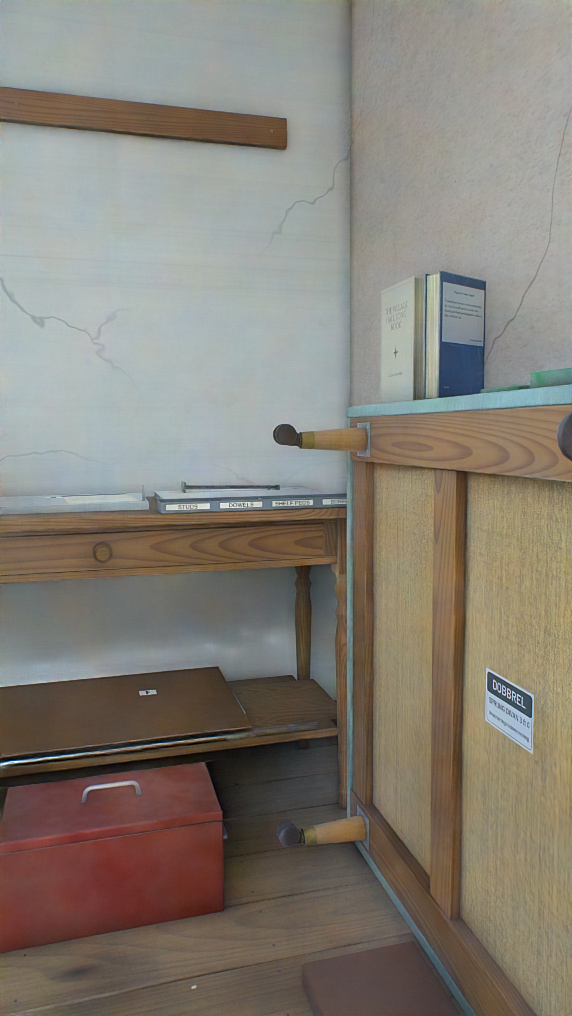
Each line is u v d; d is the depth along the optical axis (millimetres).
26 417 1779
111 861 1252
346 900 1343
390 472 1334
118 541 1464
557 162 1102
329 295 1949
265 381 1925
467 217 1359
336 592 1613
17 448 1780
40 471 1799
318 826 1440
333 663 2052
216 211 1851
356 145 1883
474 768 1076
